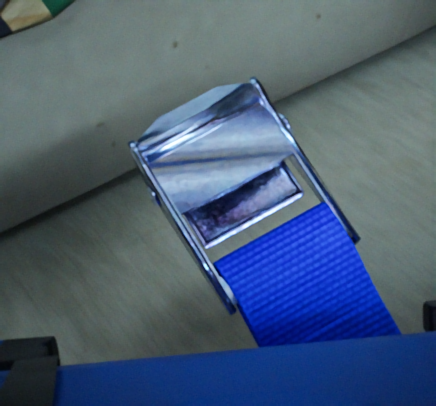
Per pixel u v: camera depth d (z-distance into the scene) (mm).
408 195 340
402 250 321
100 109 347
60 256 345
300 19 372
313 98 393
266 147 211
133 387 142
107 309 321
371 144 365
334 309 202
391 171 351
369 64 405
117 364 152
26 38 321
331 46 385
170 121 211
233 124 212
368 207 339
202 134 211
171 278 328
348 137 370
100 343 311
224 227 210
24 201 349
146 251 340
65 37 328
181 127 211
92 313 321
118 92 347
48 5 312
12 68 324
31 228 359
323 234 203
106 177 361
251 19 361
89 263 340
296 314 201
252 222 210
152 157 209
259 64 372
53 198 354
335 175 355
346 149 365
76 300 327
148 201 360
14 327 322
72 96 339
